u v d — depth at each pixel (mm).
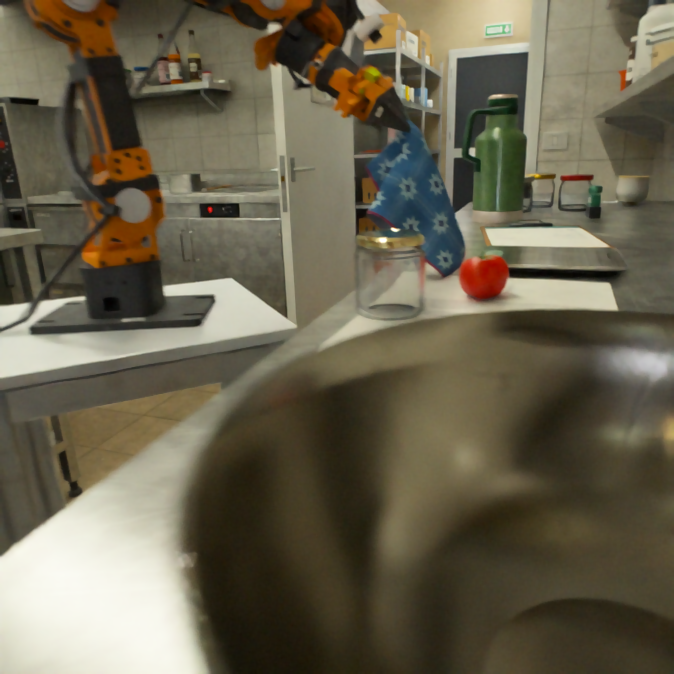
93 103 648
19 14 3642
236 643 138
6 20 3689
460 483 277
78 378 588
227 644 130
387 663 202
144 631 238
